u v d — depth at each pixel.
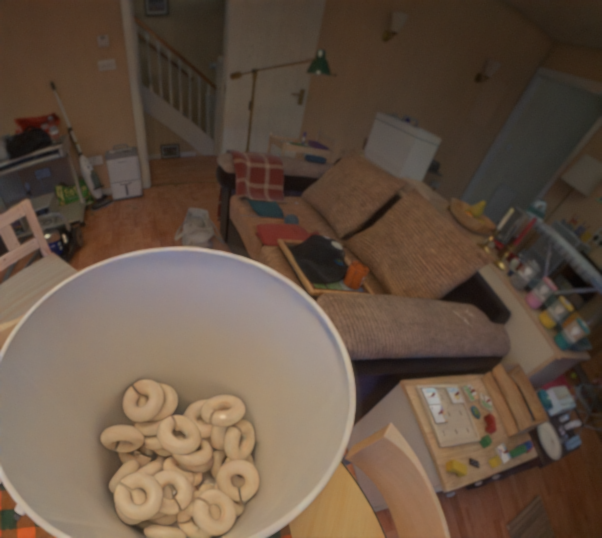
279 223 1.283
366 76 1.245
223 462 0.457
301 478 0.208
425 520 0.440
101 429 0.370
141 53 1.814
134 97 1.462
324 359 0.205
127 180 2.062
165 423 0.356
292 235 1.180
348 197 1.105
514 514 1.125
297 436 0.263
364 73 1.223
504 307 0.722
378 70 1.171
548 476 1.200
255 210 1.289
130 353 0.324
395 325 0.719
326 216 1.252
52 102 1.340
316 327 0.203
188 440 0.351
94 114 1.541
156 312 0.284
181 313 0.288
